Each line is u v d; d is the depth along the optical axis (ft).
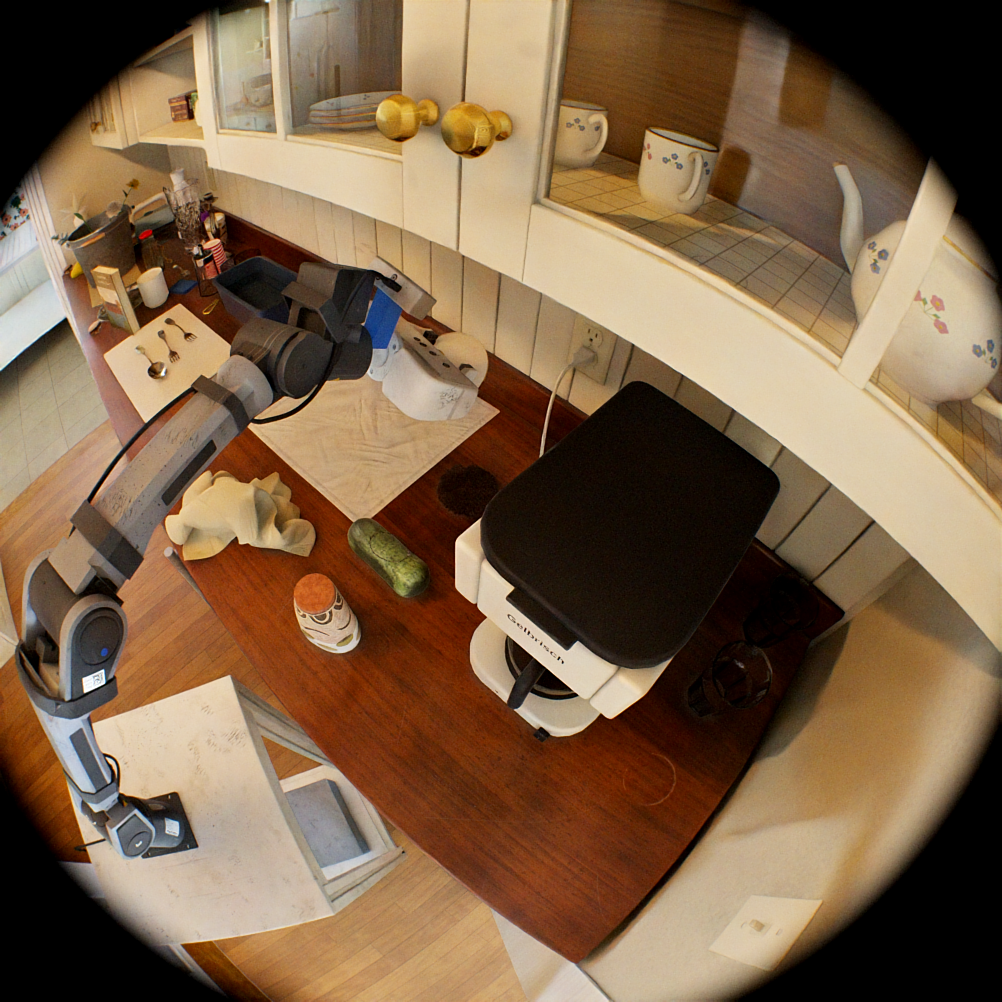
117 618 0.906
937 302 0.602
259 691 4.713
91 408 7.008
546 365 2.599
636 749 1.916
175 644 4.884
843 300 1.018
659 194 1.149
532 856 1.638
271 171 1.318
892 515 0.632
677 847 1.640
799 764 1.482
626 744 1.930
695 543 1.285
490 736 1.942
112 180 4.203
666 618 1.157
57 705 0.749
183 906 1.220
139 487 0.984
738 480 1.422
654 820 1.722
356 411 2.945
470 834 1.688
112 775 1.032
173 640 4.908
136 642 4.817
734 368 0.738
